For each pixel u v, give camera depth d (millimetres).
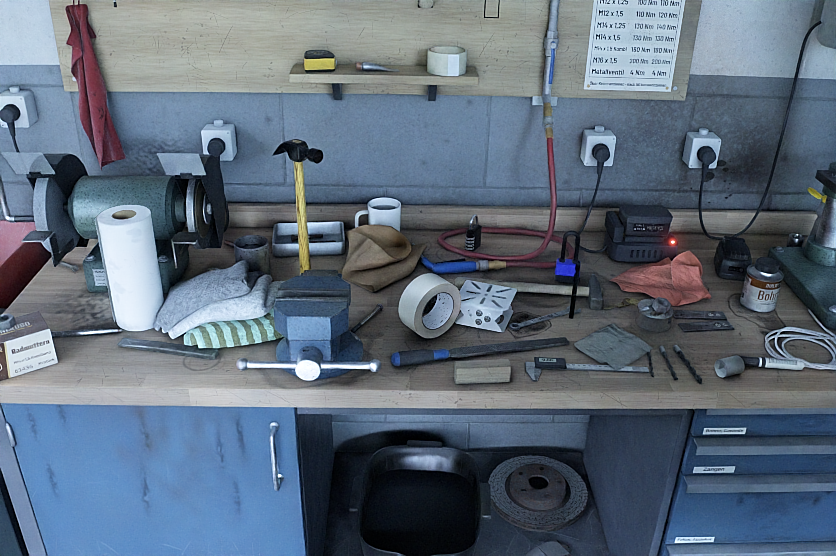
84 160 1918
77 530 1590
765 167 1963
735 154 1945
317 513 1838
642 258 1834
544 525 2051
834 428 1506
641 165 1954
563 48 1795
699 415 1482
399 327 1570
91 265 1628
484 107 1877
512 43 1788
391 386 1394
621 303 1665
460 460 2196
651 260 1836
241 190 1965
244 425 1466
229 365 1439
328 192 1973
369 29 1766
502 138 1914
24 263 1818
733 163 1956
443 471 2222
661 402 1409
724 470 1550
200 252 1843
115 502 1554
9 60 1796
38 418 1450
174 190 1628
